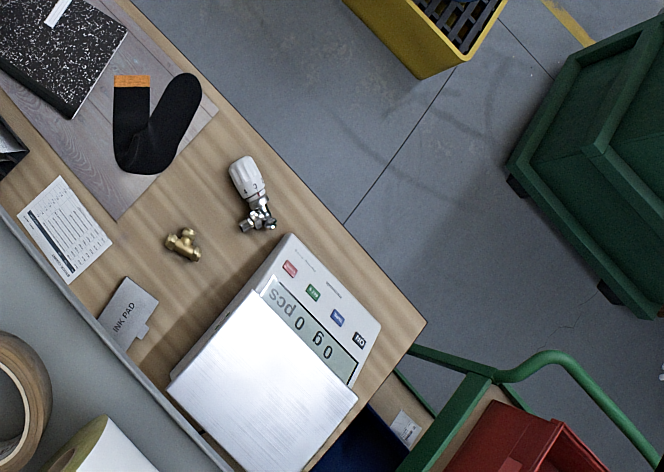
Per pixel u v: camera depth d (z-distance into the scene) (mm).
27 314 385
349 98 1800
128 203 854
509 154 1720
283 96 1812
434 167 1726
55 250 842
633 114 1227
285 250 777
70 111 881
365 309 762
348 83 1813
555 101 1638
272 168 860
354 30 1860
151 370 793
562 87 1649
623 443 1445
